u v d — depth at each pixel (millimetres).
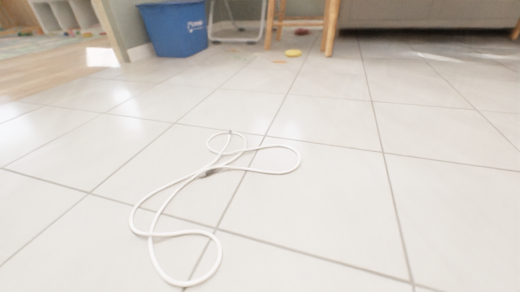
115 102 960
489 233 397
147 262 381
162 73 1278
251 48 1715
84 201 501
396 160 570
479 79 994
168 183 538
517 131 651
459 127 681
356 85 999
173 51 1539
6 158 653
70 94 1064
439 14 1673
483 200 456
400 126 701
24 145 707
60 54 1845
